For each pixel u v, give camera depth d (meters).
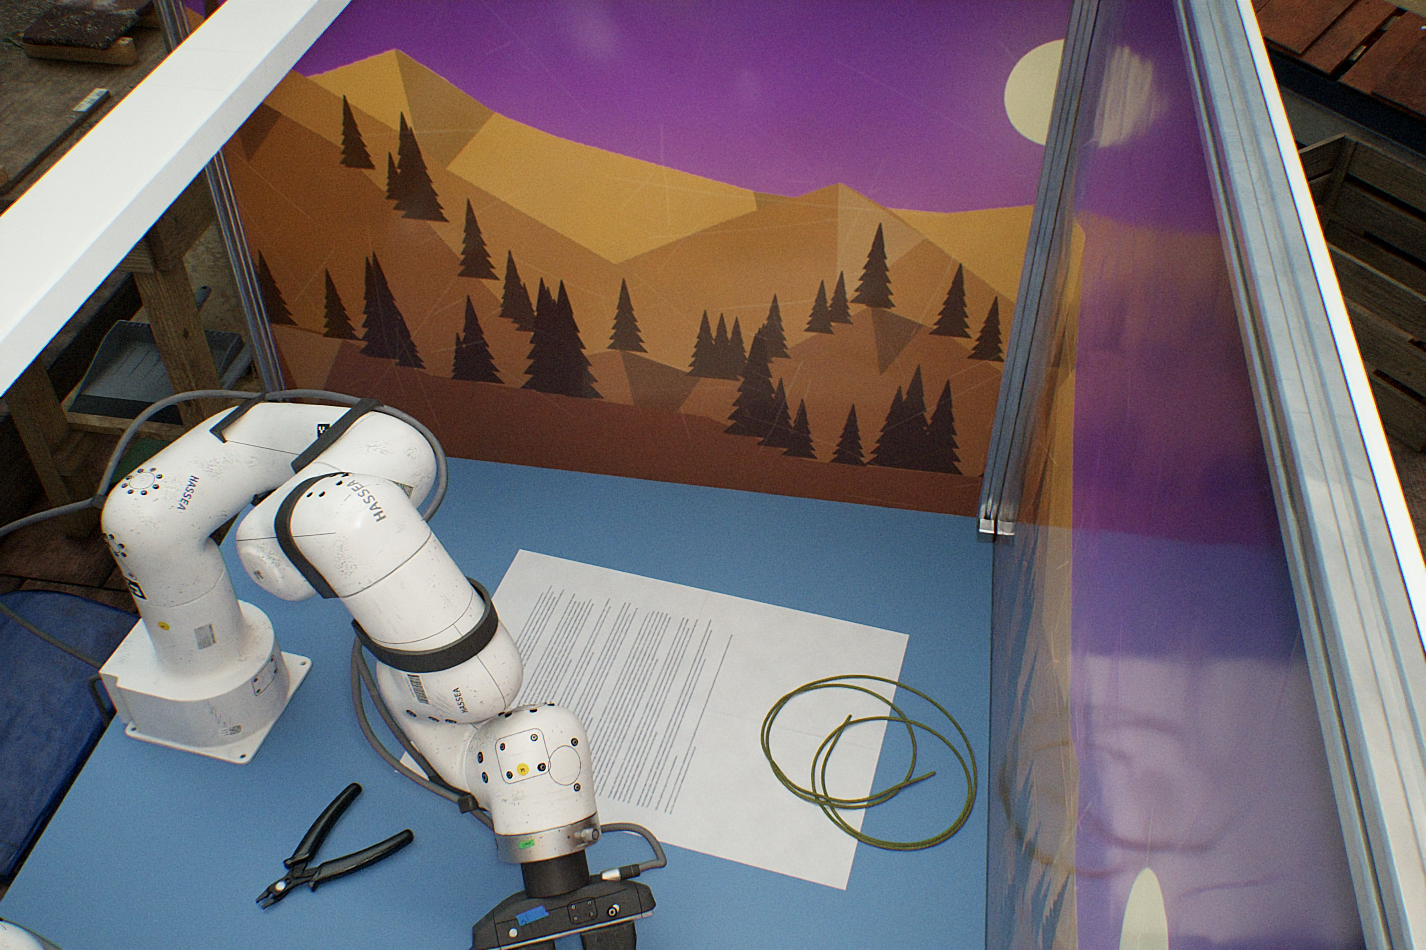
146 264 2.019
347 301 1.432
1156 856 0.557
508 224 1.333
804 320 1.350
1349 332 0.409
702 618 1.376
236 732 1.246
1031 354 1.285
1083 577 0.826
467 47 1.214
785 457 1.475
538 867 0.990
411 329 1.443
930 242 1.267
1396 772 0.291
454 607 0.948
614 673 1.323
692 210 1.287
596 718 1.282
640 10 1.164
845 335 1.354
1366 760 0.294
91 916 1.130
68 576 2.425
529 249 1.349
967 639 1.356
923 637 1.357
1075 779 0.773
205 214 2.113
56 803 2.063
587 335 1.408
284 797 1.217
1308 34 3.080
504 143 1.273
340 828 1.193
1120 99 0.899
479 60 1.220
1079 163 1.082
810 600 1.394
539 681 1.315
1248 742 0.447
